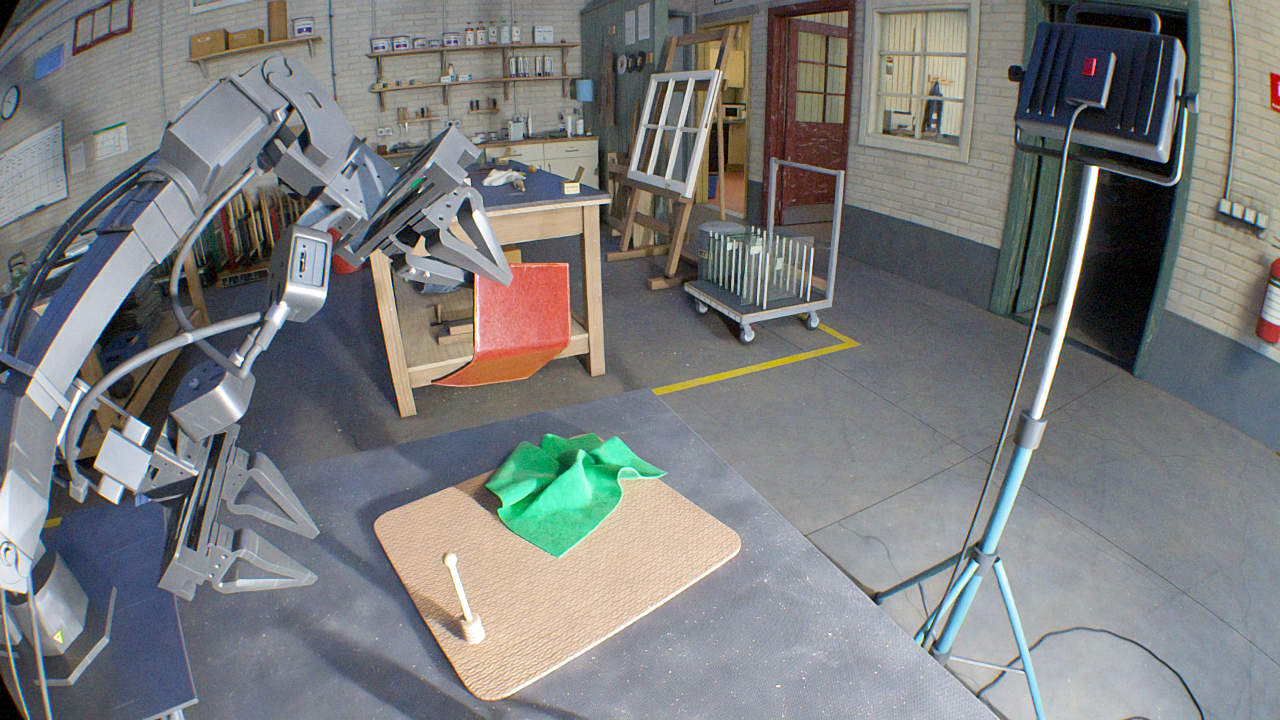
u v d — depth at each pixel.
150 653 0.380
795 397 2.572
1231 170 1.933
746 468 2.090
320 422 2.327
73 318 0.169
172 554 0.257
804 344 3.106
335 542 0.601
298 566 0.348
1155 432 2.185
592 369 2.740
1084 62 0.568
